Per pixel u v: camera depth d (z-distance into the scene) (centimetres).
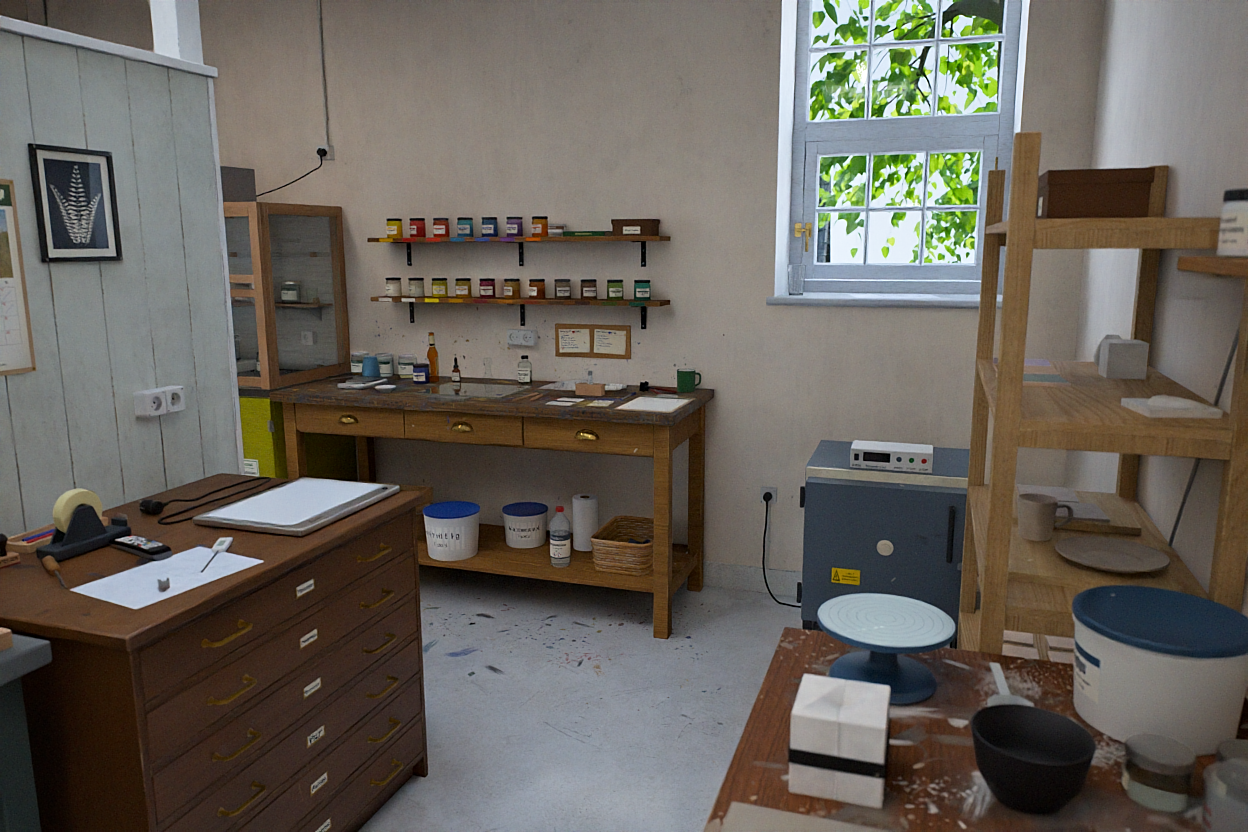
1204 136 192.0
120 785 170.0
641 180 391.6
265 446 405.2
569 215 404.7
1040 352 353.0
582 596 401.6
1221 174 178.8
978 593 374.7
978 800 120.5
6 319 210.8
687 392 387.2
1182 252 204.0
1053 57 334.4
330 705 220.6
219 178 270.6
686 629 366.9
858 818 116.9
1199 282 189.5
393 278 425.2
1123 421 156.9
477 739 286.2
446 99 413.9
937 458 317.8
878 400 375.7
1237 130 170.5
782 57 368.5
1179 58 216.6
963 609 252.0
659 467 345.8
